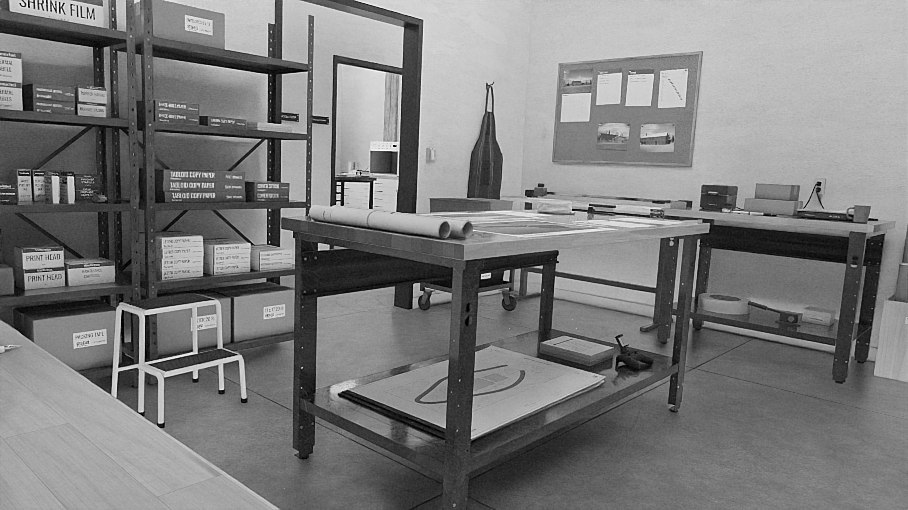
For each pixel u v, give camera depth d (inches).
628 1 201.96
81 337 115.64
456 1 198.08
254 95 152.36
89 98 115.50
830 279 170.04
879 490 94.78
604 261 214.06
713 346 172.11
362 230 79.48
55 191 110.29
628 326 190.42
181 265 127.89
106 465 16.68
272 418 110.81
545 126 225.67
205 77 143.10
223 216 150.44
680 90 192.45
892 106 158.34
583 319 196.83
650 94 198.75
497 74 216.81
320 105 255.88
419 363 112.78
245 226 154.95
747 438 111.67
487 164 215.18
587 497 88.77
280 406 116.35
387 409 89.64
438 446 79.71
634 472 96.90
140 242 130.55
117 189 129.97
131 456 17.24
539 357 119.78
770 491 92.93
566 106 218.83
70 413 19.86
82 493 15.27
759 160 179.64
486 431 83.55
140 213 136.47
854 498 92.00
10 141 117.81
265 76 153.84
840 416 124.38
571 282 223.15
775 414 123.84
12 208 103.85
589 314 204.21
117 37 112.11
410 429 84.41
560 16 218.54
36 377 22.84
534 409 92.00
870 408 129.64
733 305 166.16
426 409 90.21
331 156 262.75
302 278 91.54
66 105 111.11
